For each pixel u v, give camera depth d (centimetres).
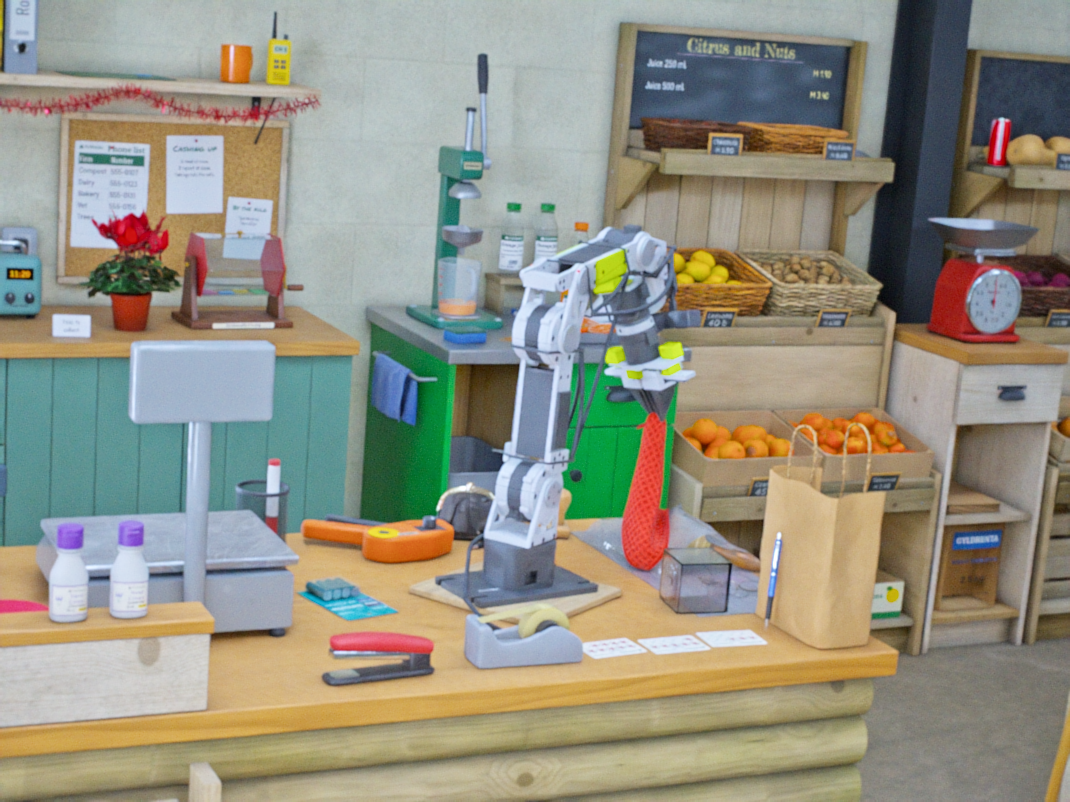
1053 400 549.7
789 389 550.3
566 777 251.3
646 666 253.2
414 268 532.1
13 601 242.1
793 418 550.2
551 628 250.2
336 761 237.0
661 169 524.7
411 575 284.3
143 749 226.3
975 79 587.3
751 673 257.4
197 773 222.8
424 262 533.0
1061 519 573.1
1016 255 610.2
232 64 480.1
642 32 542.6
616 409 499.3
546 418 273.5
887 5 576.8
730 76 557.6
